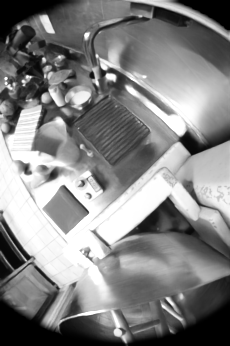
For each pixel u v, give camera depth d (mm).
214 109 213
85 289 91
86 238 156
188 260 91
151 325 61
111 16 151
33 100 468
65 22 228
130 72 346
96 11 144
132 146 413
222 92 161
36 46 172
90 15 166
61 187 393
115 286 81
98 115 413
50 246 1203
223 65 111
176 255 106
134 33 182
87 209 397
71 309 61
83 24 218
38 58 240
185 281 61
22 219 1256
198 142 331
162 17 73
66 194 391
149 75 298
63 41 383
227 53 84
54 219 387
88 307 58
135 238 177
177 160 356
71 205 388
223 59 101
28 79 475
